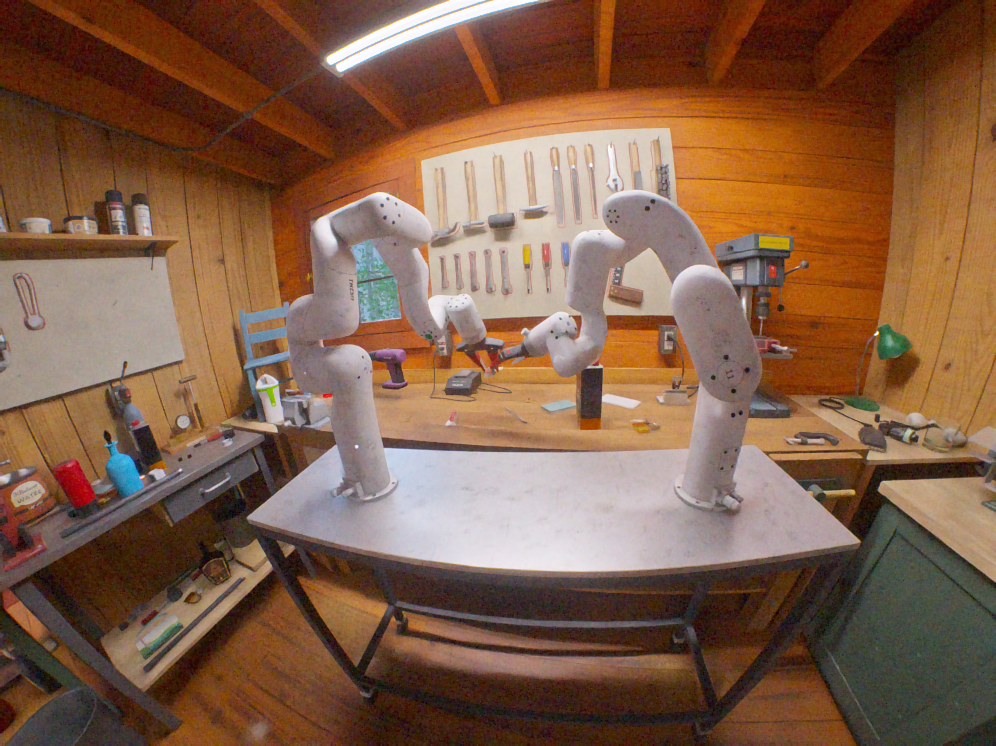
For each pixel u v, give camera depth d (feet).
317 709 2.496
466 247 4.217
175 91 2.352
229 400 4.599
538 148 3.484
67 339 2.145
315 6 1.865
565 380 4.483
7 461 1.252
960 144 1.342
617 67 2.862
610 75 2.931
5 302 1.549
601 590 3.322
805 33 1.817
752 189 2.917
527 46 2.791
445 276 4.442
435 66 3.092
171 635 2.415
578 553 1.420
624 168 3.280
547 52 2.881
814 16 1.605
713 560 1.192
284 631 3.478
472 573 1.438
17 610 2.550
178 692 2.296
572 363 2.266
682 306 1.226
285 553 4.090
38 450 1.902
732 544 1.249
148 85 2.094
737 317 1.082
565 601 4.027
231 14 1.710
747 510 1.442
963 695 0.766
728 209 3.117
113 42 1.265
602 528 1.565
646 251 3.566
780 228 2.951
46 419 1.992
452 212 4.096
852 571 1.949
